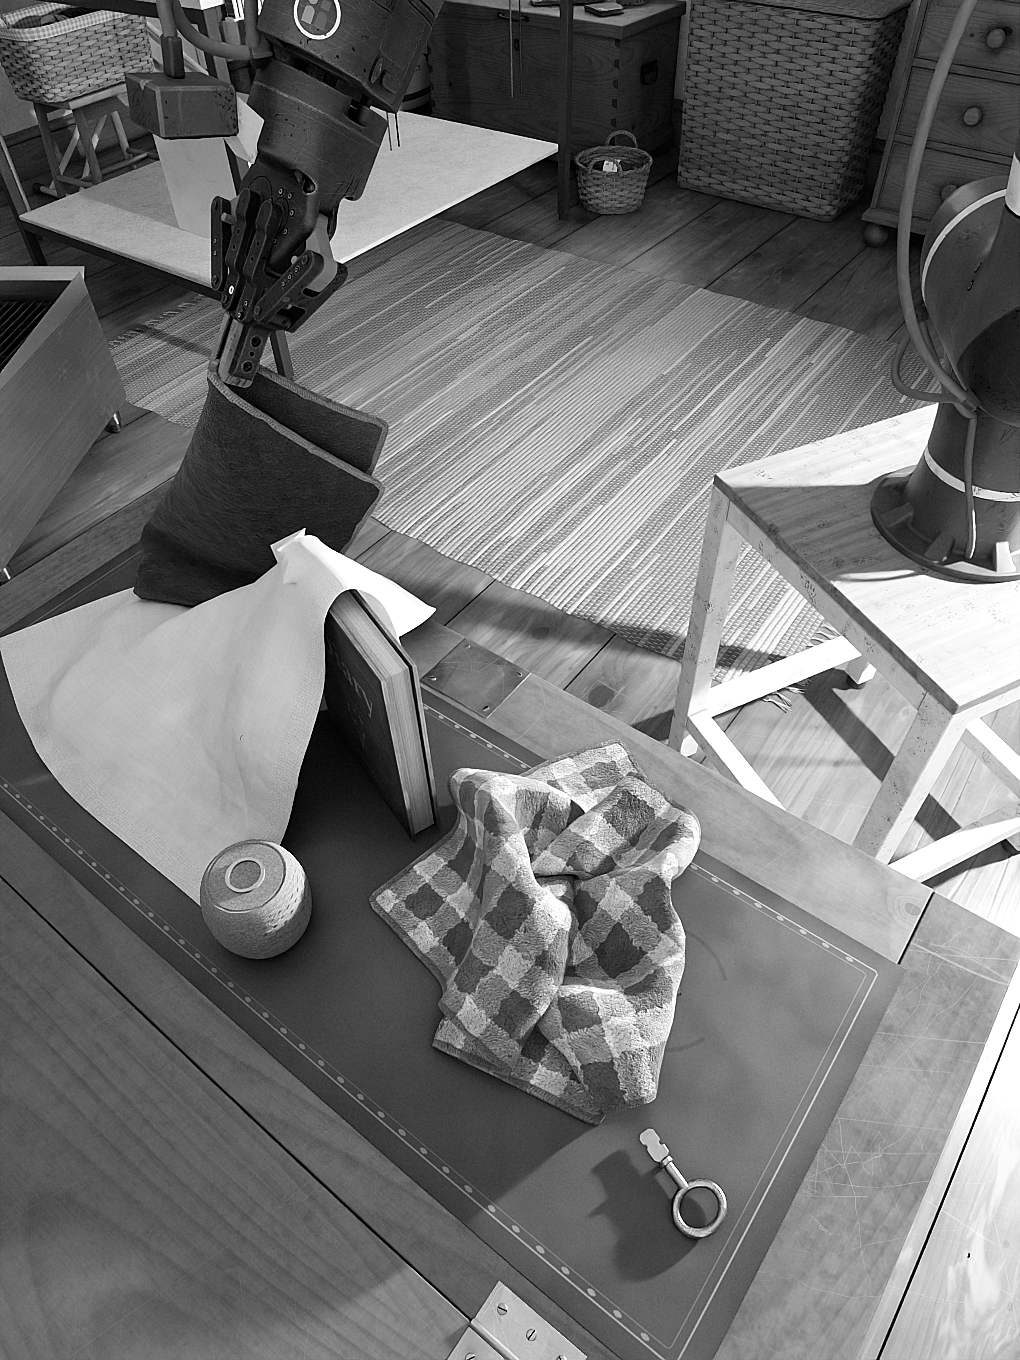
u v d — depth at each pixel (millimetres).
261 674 516
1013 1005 1224
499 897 471
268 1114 446
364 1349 380
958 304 695
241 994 487
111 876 538
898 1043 461
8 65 2683
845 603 952
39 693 627
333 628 477
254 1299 393
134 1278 399
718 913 513
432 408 2259
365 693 478
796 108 2803
